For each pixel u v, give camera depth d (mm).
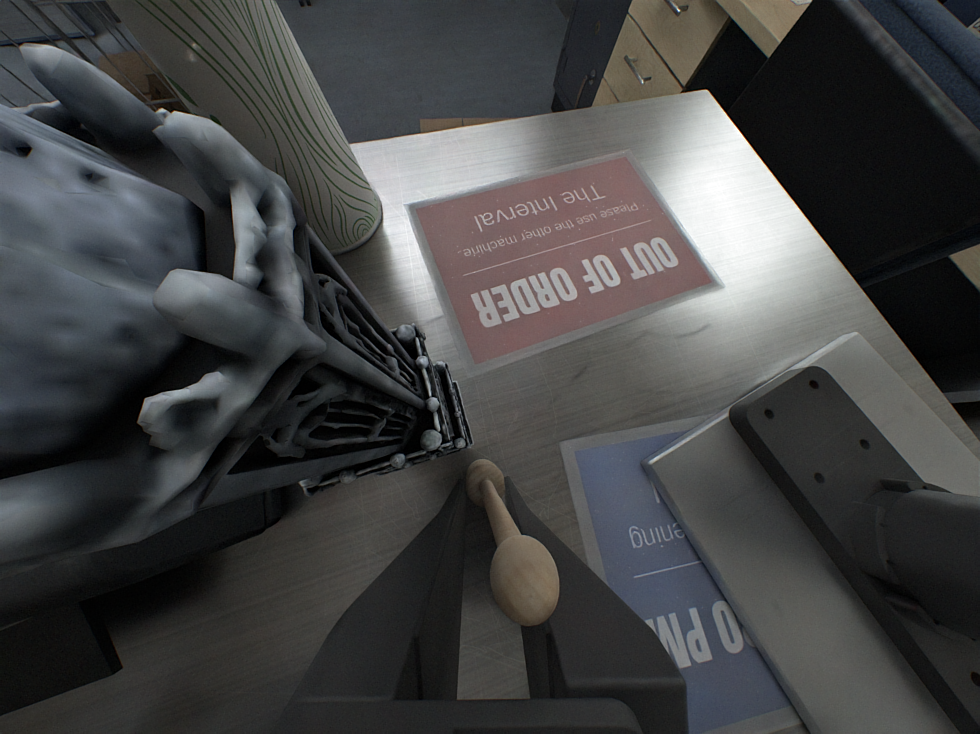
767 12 575
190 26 85
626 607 52
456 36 1686
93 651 96
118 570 69
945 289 706
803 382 147
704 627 128
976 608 97
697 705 120
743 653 126
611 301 177
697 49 704
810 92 362
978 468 148
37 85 1391
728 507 136
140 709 111
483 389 157
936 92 274
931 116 276
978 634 100
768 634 121
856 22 315
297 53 109
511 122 223
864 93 316
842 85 333
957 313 699
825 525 127
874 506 123
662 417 158
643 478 147
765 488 140
